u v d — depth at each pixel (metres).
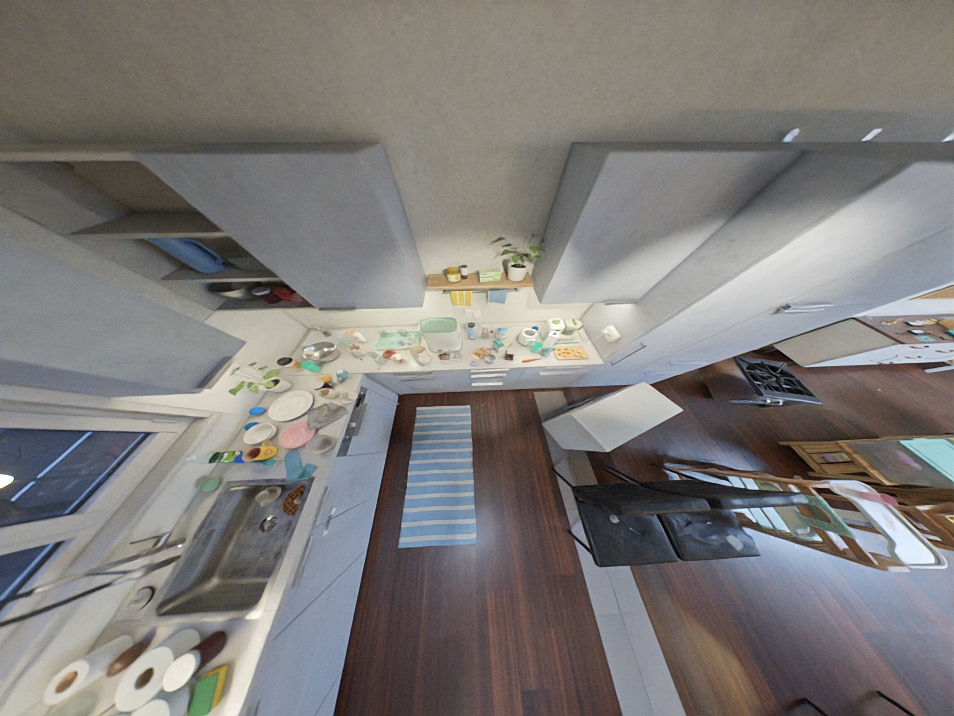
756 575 1.375
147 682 0.632
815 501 1.069
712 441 1.936
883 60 0.588
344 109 0.626
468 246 1.084
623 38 0.536
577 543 1.476
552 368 1.515
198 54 0.529
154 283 0.899
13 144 0.625
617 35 0.532
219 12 0.480
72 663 0.631
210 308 1.075
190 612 0.753
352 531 1.238
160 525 0.867
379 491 1.675
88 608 0.700
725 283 0.762
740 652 1.178
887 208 0.519
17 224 0.631
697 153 0.557
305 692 0.861
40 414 0.665
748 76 0.603
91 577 0.697
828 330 2.130
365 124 0.657
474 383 1.883
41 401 0.649
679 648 1.186
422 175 0.789
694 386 2.325
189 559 0.851
